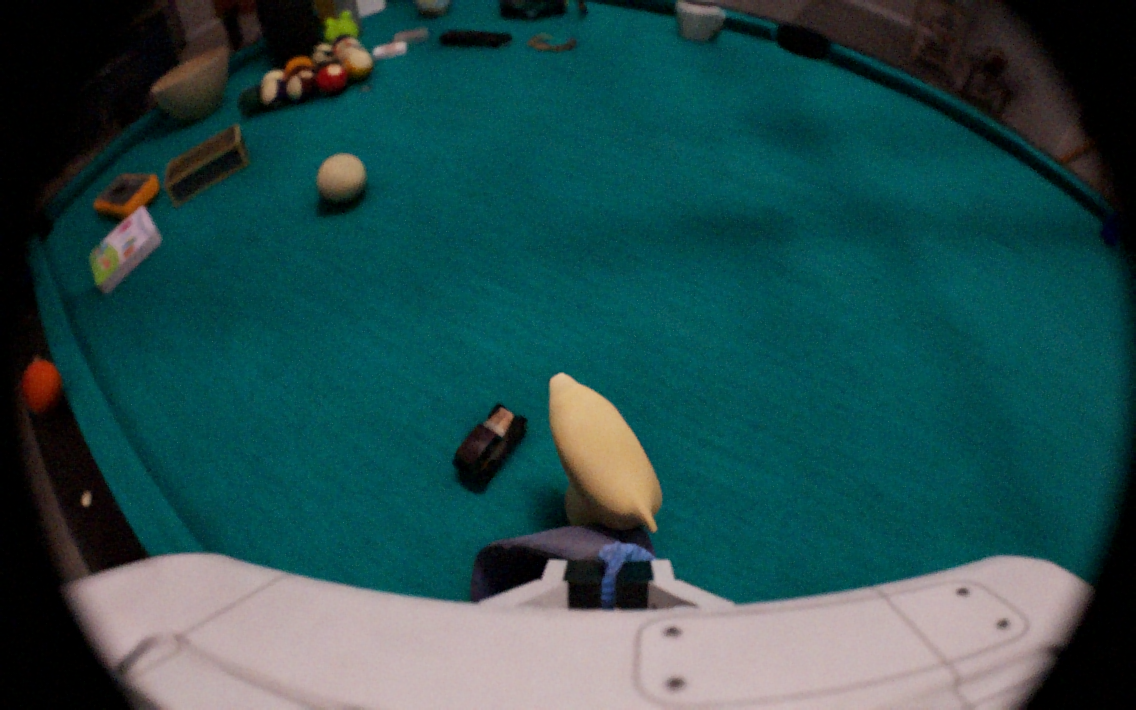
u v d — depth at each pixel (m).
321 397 0.365
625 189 0.508
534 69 0.699
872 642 0.059
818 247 0.465
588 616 0.080
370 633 0.069
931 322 0.413
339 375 0.377
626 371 0.380
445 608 0.081
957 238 0.494
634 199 0.498
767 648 0.064
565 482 0.331
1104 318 0.432
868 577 0.283
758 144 0.575
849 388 0.371
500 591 0.280
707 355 0.389
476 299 0.421
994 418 0.350
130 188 0.530
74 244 0.525
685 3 0.750
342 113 0.643
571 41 0.761
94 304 0.436
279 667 0.053
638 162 0.539
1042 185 0.630
